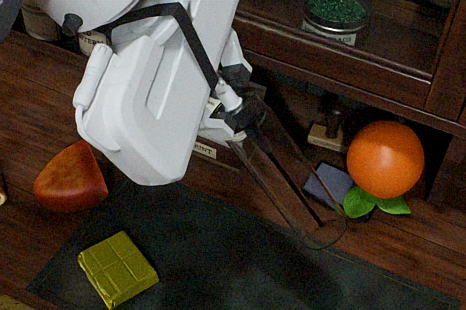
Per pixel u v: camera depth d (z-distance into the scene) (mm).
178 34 456
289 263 819
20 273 784
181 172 444
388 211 872
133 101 412
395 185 817
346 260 827
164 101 437
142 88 419
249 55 755
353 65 700
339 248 839
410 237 859
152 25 441
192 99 458
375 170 810
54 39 1053
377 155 808
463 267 832
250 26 728
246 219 861
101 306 761
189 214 861
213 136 515
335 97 1025
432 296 799
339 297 790
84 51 1032
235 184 902
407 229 868
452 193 916
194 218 857
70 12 396
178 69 449
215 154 911
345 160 947
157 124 429
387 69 685
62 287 775
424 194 912
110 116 406
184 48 456
